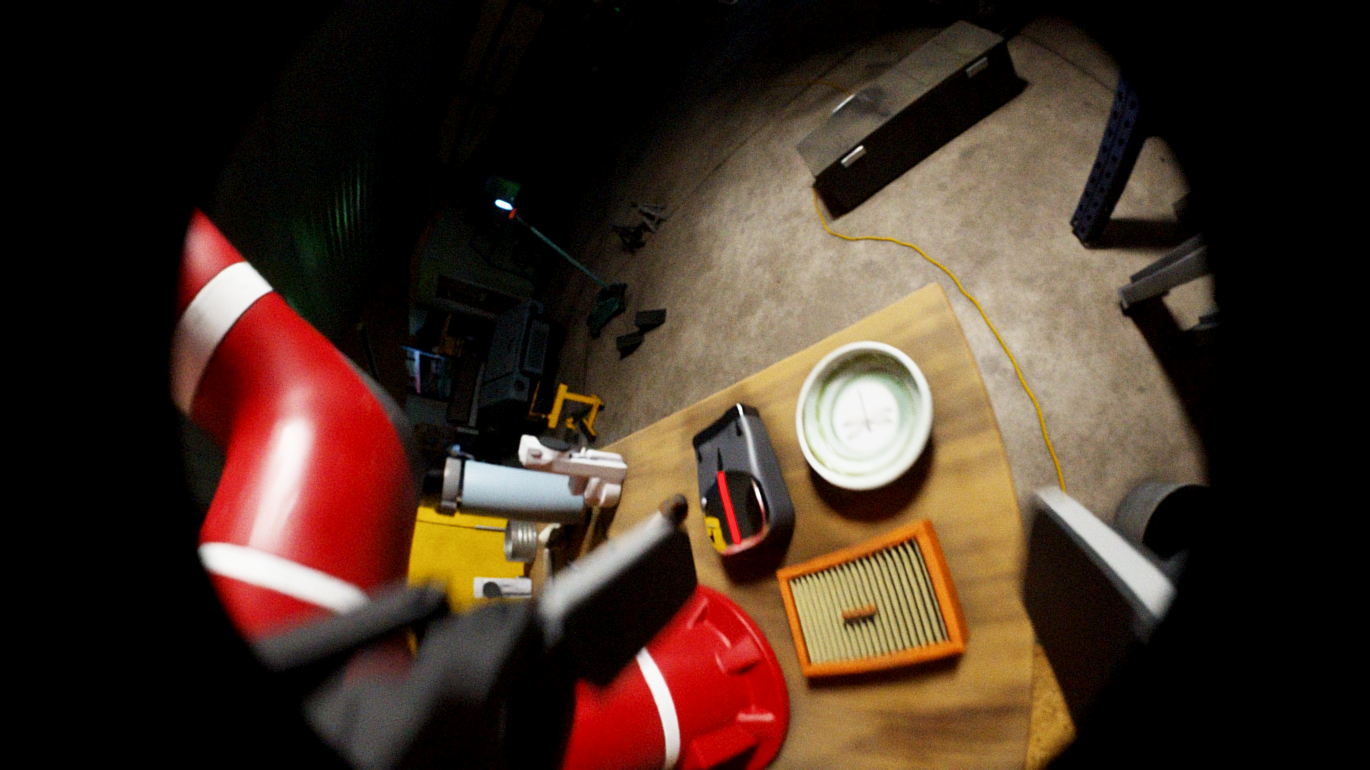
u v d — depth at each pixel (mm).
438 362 6438
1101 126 472
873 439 210
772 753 173
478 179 6139
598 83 5558
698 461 312
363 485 132
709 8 4155
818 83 1600
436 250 5081
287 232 2933
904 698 139
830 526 225
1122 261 480
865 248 1204
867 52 1328
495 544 850
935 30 984
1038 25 559
